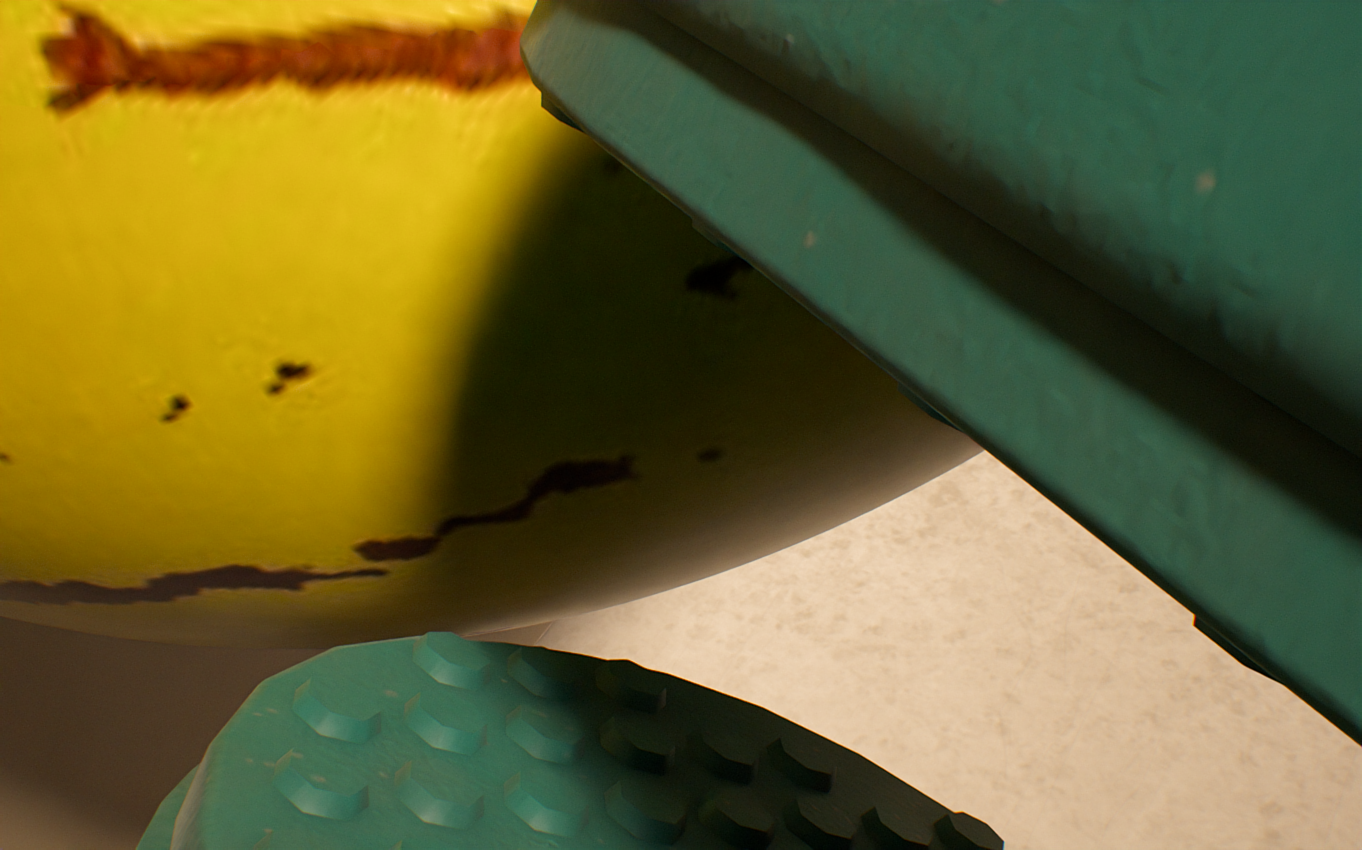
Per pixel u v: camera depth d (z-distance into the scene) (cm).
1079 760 40.2
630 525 8.4
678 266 7.4
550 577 8.7
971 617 43.6
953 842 7.1
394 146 7.0
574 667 6.9
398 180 7.0
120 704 18.9
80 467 7.9
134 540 8.2
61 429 7.7
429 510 8.0
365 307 7.2
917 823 7.0
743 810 6.4
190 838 5.1
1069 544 45.3
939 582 44.6
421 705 6.1
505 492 8.0
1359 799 39.0
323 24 6.8
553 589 8.9
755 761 6.9
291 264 7.1
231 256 7.1
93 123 7.0
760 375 7.8
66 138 7.0
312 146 7.0
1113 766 40.0
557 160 7.1
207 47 6.8
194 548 8.2
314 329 7.3
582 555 8.5
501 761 6.1
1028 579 44.5
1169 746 40.4
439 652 6.5
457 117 7.0
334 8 6.8
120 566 8.5
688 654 43.3
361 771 5.6
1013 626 43.3
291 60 6.9
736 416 7.9
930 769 40.3
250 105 6.9
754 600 44.5
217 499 7.9
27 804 18.1
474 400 7.6
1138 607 43.6
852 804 7.1
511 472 7.9
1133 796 39.4
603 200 7.2
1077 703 41.4
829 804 6.8
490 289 7.3
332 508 8.0
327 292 7.2
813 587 44.7
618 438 7.8
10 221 7.2
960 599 44.1
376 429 7.6
